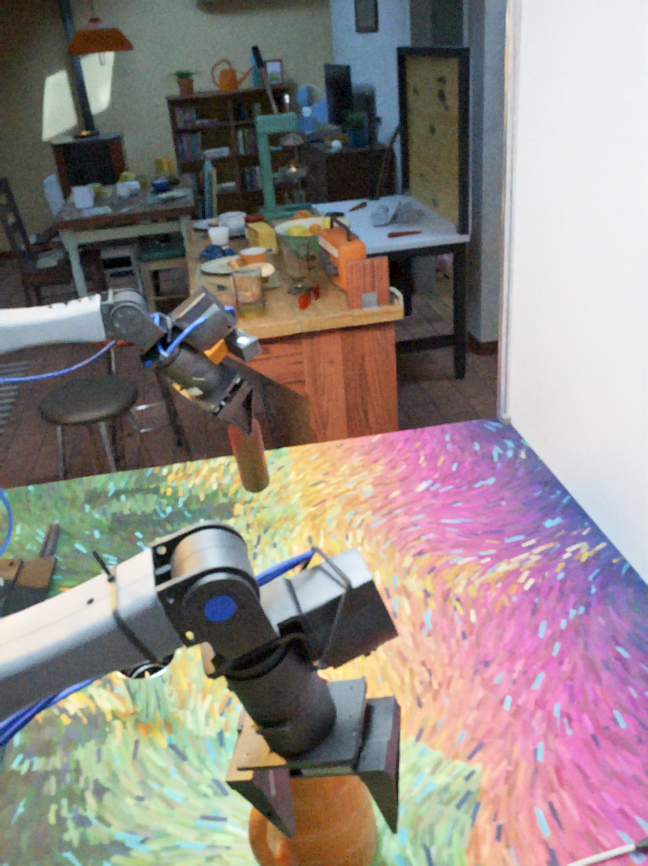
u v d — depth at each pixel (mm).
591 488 1321
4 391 4106
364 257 2120
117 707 1039
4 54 6155
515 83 1377
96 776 943
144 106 6498
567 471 1411
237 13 6318
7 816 903
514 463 1521
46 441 3547
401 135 4219
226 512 1446
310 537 1353
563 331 1342
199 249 2741
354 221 3893
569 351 1330
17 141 6444
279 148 6581
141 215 4359
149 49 6319
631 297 1101
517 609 1147
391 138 4825
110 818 890
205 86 6513
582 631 1096
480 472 1501
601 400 1238
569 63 1184
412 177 4262
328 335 2048
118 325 1047
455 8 6592
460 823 850
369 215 3989
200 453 3330
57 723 1022
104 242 5067
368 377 2123
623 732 939
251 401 1187
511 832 835
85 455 3394
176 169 6761
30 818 898
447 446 1603
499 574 1222
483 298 3898
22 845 868
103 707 1041
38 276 4531
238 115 6488
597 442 1274
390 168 5141
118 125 6526
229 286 2287
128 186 4828
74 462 3344
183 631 513
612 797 863
